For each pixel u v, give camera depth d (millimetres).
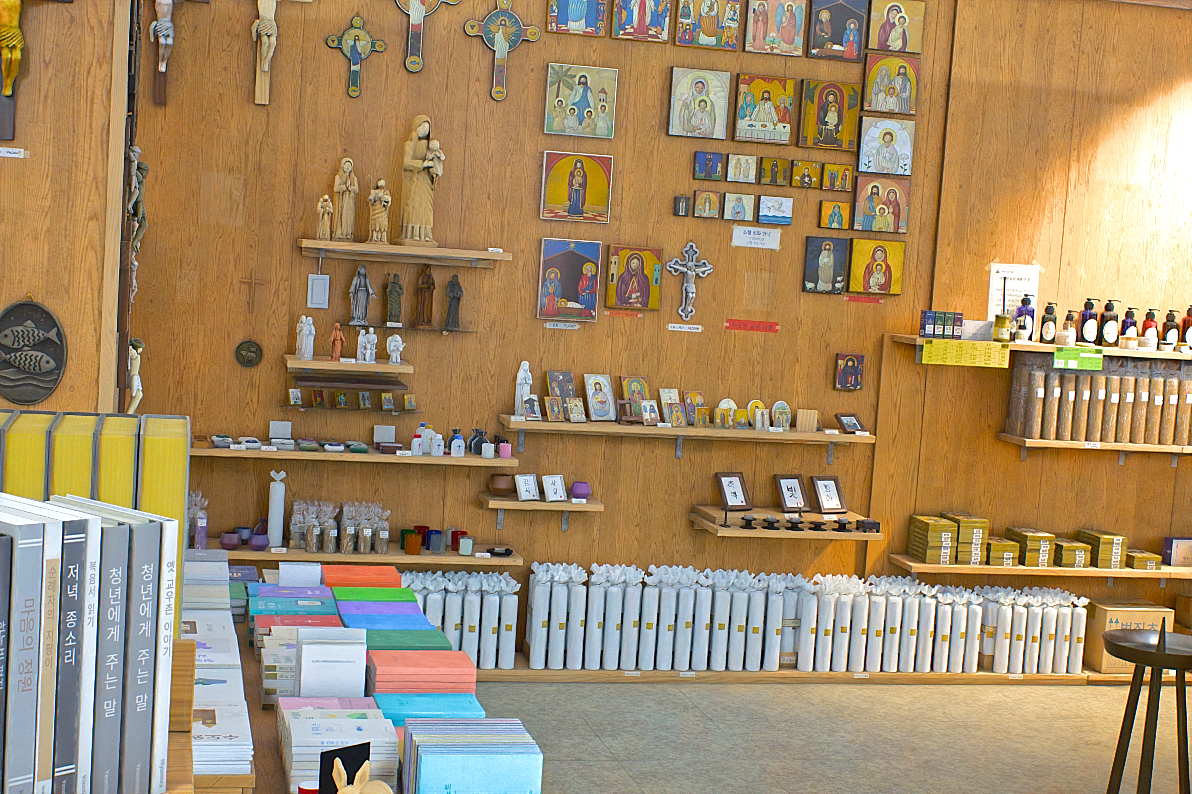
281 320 6391
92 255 3213
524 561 6693
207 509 6398
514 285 6577
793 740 5904
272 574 4905
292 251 6377
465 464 6317
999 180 6965
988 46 6898
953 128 6898
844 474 6960
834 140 6781
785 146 6767
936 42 6867
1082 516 7199
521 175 6541
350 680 3569
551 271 6575
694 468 6813
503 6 6445
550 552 6713
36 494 1420
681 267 6696
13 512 1141
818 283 6831
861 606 6728
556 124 6524
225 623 3843
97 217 3208
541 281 6570
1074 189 7044
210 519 6404
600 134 6566
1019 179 6985
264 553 6182
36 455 1417
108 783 1172
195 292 6311
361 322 6350
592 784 5274
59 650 1130
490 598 6390
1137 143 7088
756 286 6797
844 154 6826
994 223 6979
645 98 6621
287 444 6193
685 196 6695
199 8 6216
